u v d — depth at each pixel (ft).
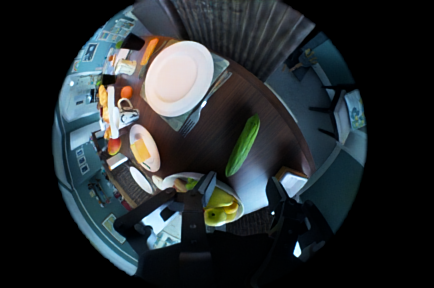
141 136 1.040
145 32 1.980
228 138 0.749
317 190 1.747
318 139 2.063
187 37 0.896
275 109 0.560
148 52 0.570
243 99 0.611
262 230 0.909
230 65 0.536
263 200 0.888
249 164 0.775
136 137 1.089
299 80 1.711
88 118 4.528
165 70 0.635
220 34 0.539
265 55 0.512
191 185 0.789
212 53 0.512
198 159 0.908
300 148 0.573
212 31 0.527
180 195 0.206
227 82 0.596
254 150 0.720
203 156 0.878
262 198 0.879
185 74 0.614
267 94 0.541
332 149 1.689
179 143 0.906
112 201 3.821
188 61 0.563
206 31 0.557
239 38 0.486
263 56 0.528
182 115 0.773
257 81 0.529
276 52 0.371
